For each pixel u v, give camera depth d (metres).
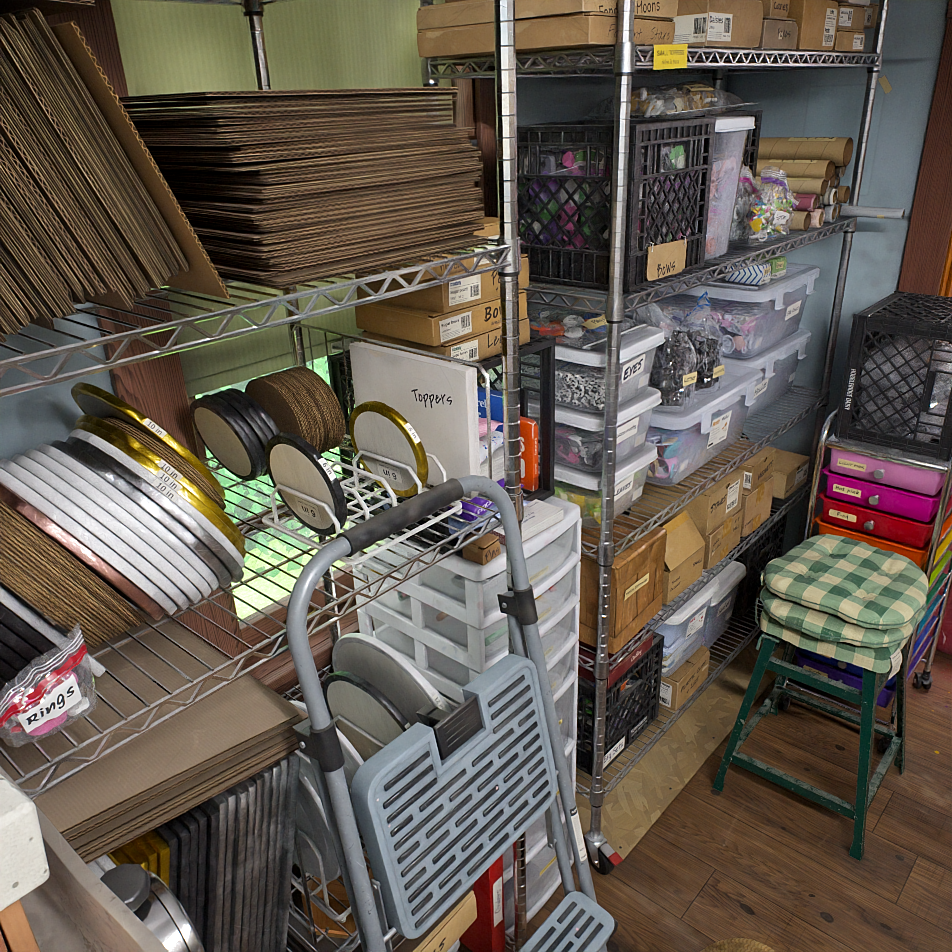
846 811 2.048
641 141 1.372
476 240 1.039
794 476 2.485
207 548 0.887
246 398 1.255
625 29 1.272
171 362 1.337
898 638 1.874
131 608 0.855
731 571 2.428
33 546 0.776
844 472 2.176
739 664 2.759
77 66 0.678
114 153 0.721
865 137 2.162
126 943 0.380
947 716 2.506
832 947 1.848
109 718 1.007
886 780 2.285
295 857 1.292
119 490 0.840
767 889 1.988
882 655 1.877
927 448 2.038
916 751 2.380
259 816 1.031
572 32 1.257
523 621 1.234
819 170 2.014
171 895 0.526
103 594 0.816
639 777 2.319
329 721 0.970
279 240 0.831
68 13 1.095
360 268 0.910
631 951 1.857
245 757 1.006
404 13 1.581
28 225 0.670
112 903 0.390
